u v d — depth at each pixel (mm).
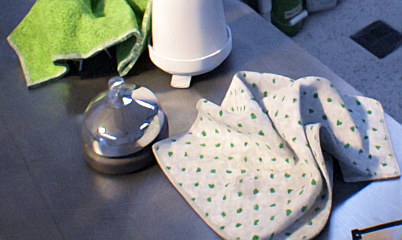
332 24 2441
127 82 662
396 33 2377
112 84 553
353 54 2278
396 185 534
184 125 605
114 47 715
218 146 576
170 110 623
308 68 672
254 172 543
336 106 572
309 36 2380
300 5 2374
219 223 502
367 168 542
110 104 557
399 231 495
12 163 568
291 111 541
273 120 556
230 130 575
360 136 575
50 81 665
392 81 2144
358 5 2548
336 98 575
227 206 514
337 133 566
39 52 690
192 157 561
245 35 726
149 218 514
